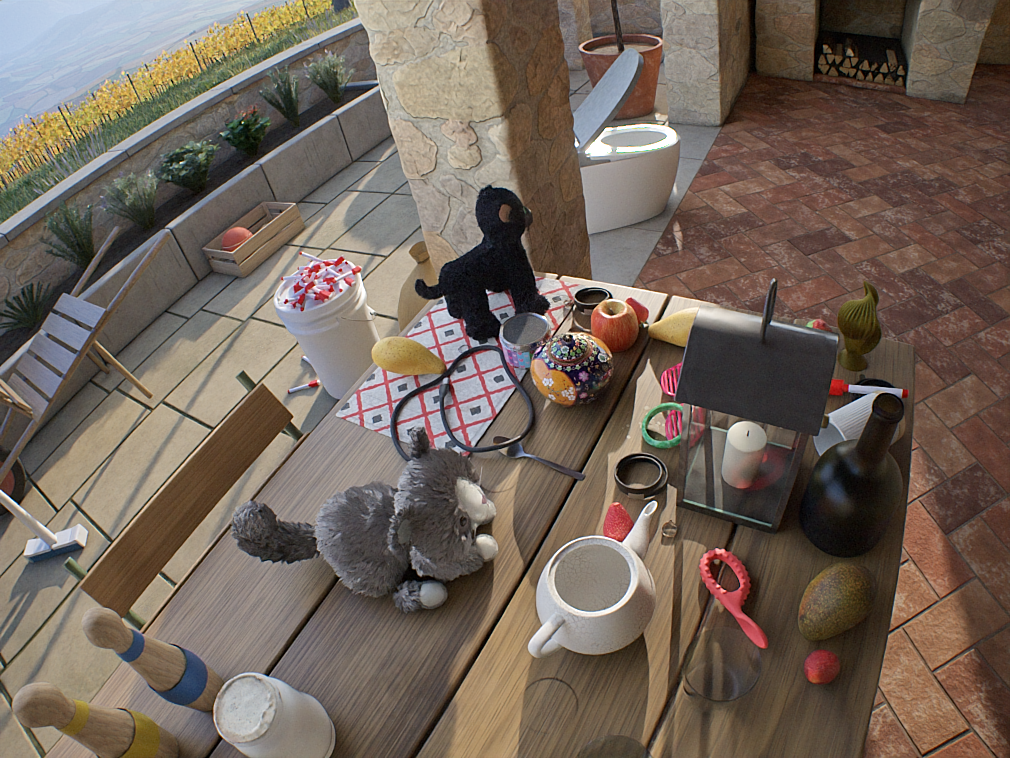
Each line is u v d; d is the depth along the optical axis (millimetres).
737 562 615
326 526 664
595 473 762
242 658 646
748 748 478
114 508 1910
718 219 2514
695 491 664
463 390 917
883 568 574
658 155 2366
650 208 2559
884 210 2367
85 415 2369
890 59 3375
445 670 605
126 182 2743
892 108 3203
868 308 715
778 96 3521
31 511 1973
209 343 2562
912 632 1123
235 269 2932
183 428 2162
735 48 3328
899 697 1028
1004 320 1739
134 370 2553
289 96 3600
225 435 854
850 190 2529
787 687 512
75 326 2077
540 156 1401
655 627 597
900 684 1047
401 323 2037
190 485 805
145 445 2133
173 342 2643
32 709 404
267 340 2478
